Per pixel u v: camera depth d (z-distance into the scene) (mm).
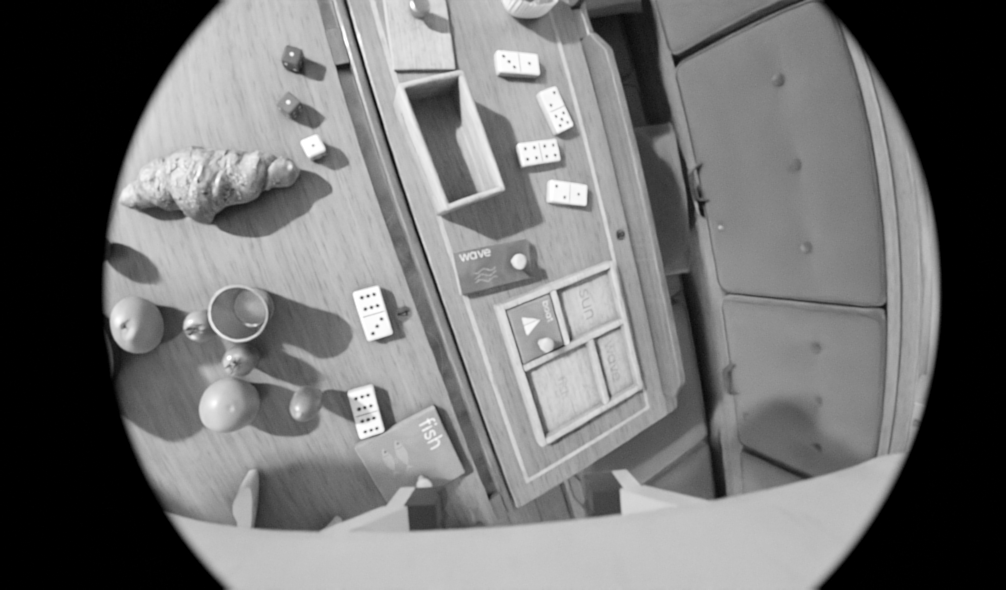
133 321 246
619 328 500
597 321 484
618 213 491
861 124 502
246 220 317
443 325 404
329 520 367
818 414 748
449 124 382
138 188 253
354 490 377
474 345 421
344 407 367
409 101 326
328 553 59
